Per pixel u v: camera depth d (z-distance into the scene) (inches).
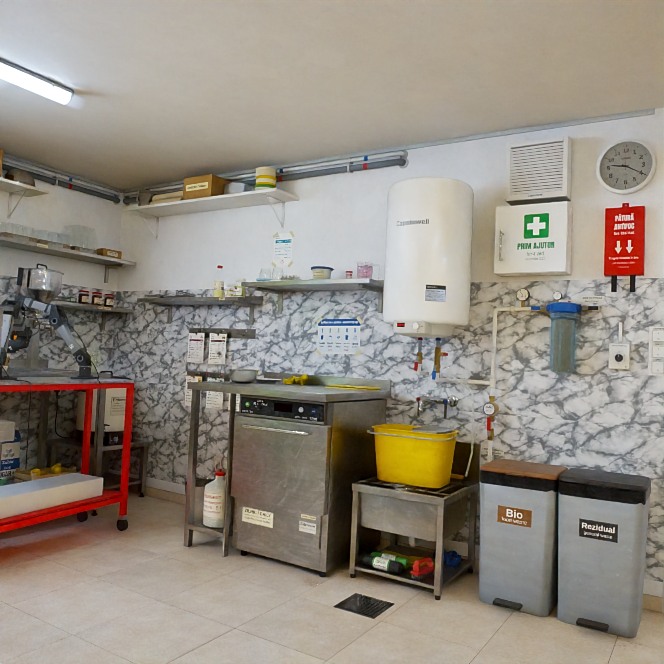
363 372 141.15
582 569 99.44
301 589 110.60
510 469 106.58
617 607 96.42
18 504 117.80
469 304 120.71
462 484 123.00
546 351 119.97
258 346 157.78
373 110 120.35
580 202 118.42
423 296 115.32
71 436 175.93
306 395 116.03
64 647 84.16
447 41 92.86
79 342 177.77
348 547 122.58
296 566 122.75
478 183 129.59
